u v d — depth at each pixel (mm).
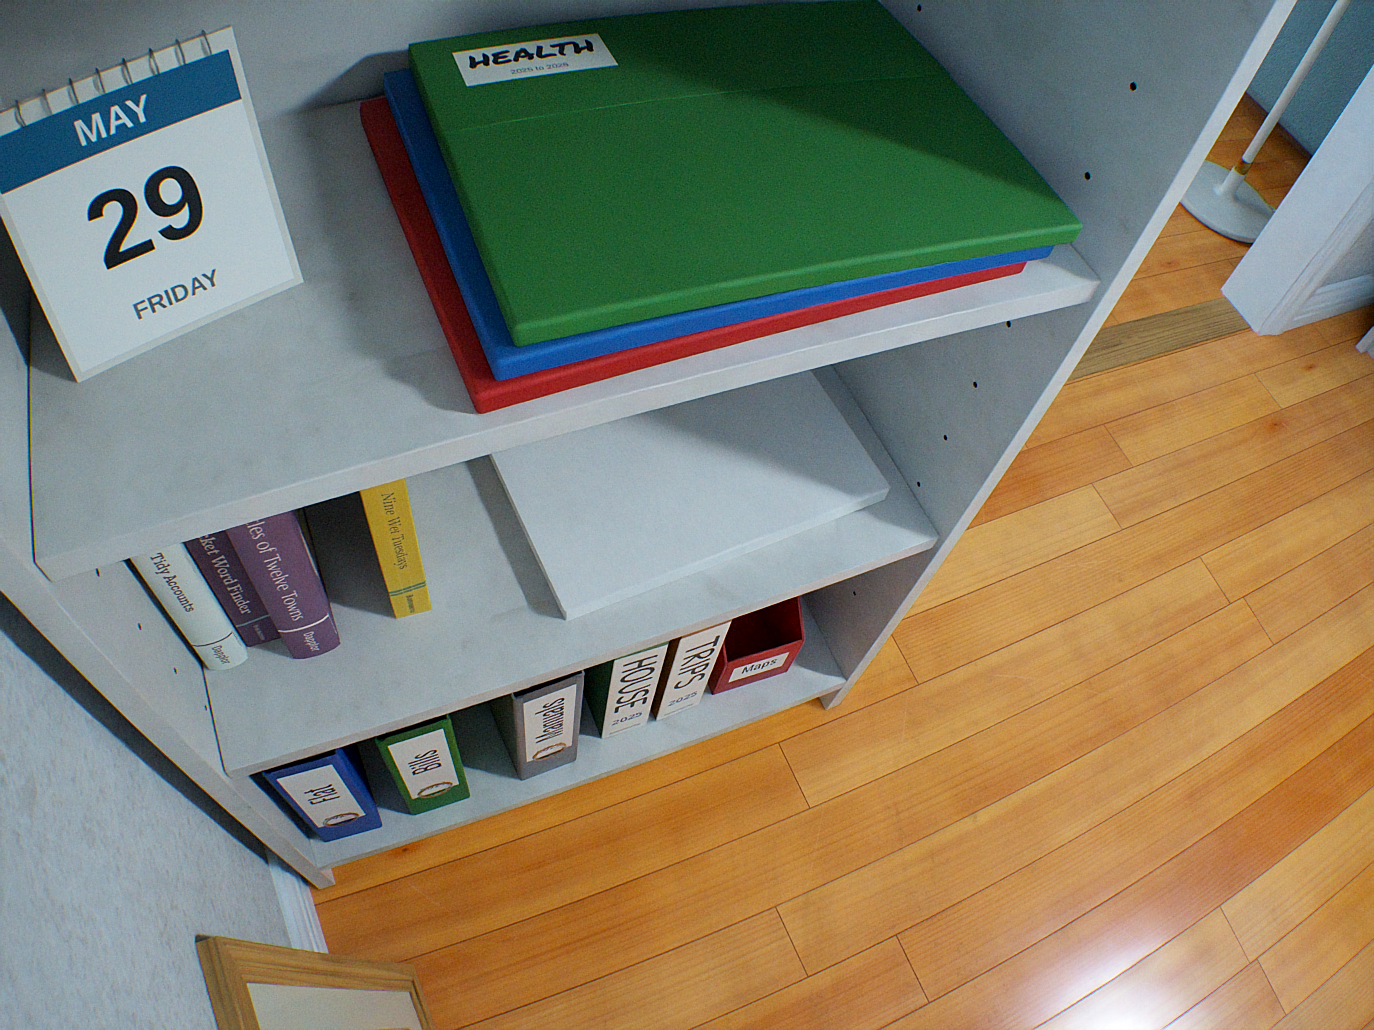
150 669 495
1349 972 949
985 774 1056
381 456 400
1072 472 1311
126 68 339
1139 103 452
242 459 391
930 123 510
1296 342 1552
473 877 935
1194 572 1244
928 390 724
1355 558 1297
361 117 509
